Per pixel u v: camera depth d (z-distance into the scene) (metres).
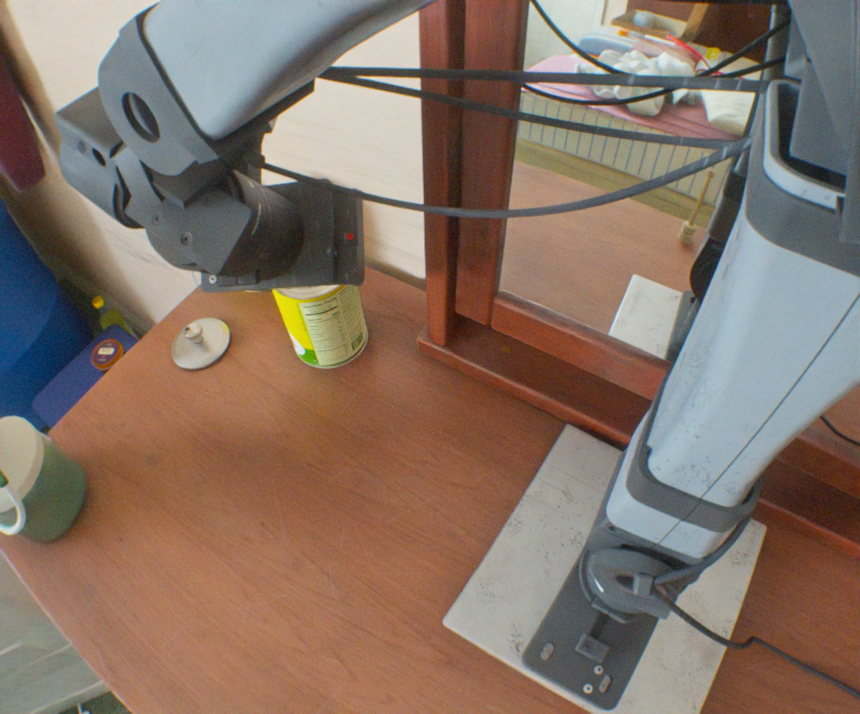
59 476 0.423
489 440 0.445
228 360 0.505
